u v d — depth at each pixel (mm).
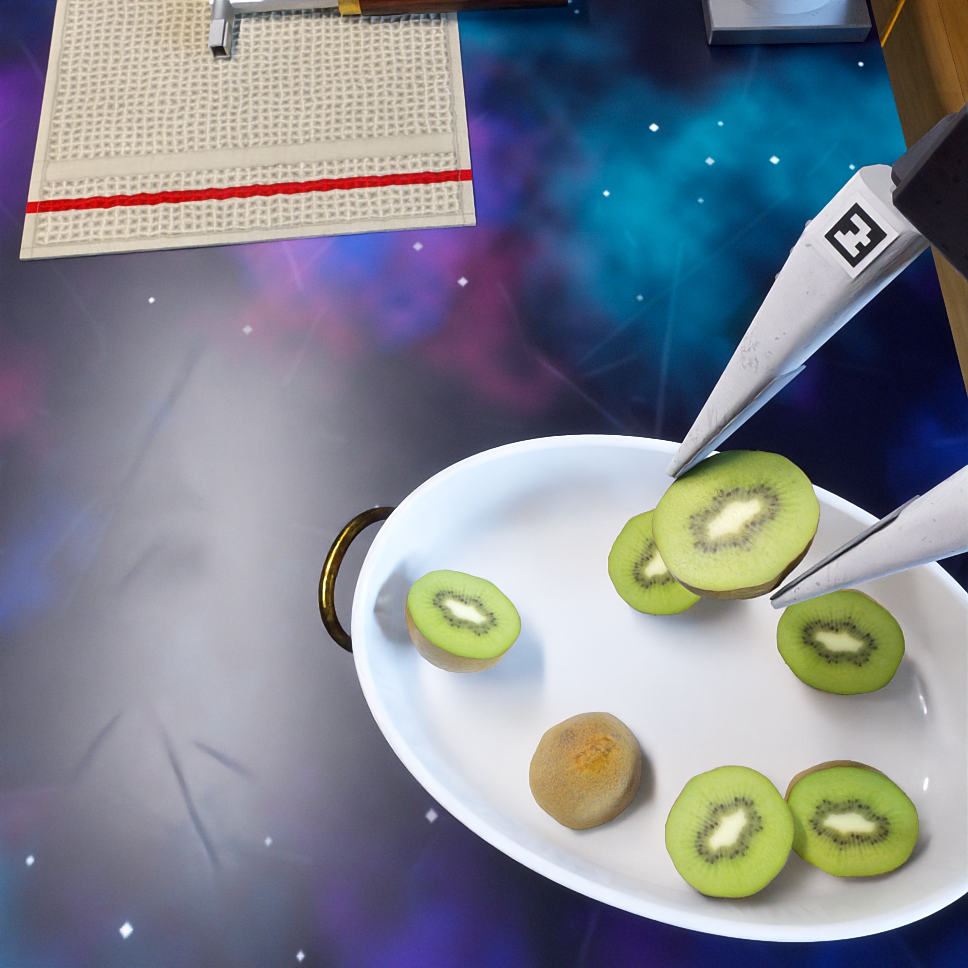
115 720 489
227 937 448
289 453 549
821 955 441
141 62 669
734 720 462
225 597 515
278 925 450
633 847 439
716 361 569
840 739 458
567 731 432
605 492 499
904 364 567
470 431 553
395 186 622
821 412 555
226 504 536
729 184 623
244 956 444
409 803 471
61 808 472
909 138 1617
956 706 448
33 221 614
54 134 644
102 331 584
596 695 468
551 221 613
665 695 467
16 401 565
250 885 457
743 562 310
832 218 253
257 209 616
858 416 553
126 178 628
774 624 481
